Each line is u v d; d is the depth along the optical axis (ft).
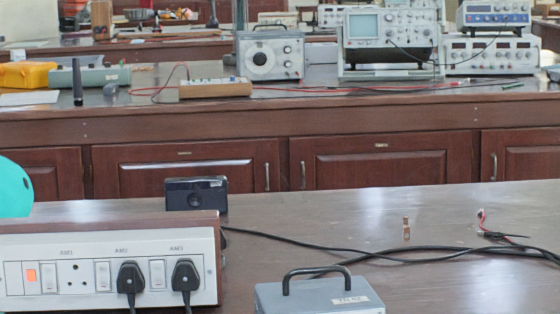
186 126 9.974
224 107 9.894
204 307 4.153
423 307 4.063
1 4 18.406
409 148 10.119
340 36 11.554
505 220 5.315
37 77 11.482
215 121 9.982
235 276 4.548
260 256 4.839
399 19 11.289
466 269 4.525
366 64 12.809
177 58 17.150
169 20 27.395
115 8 42.090
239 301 4.215
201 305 4.148
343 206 5.736
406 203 5.754
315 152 10.067
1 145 9.896
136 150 9.949
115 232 4.022
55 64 11.691
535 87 10.362
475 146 10.230
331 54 13.018
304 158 10.072
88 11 27.596
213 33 18.291
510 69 11.343
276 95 10.254
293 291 3.455
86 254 3.888
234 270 4.635
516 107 10.144
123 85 11.370
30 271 3.885
